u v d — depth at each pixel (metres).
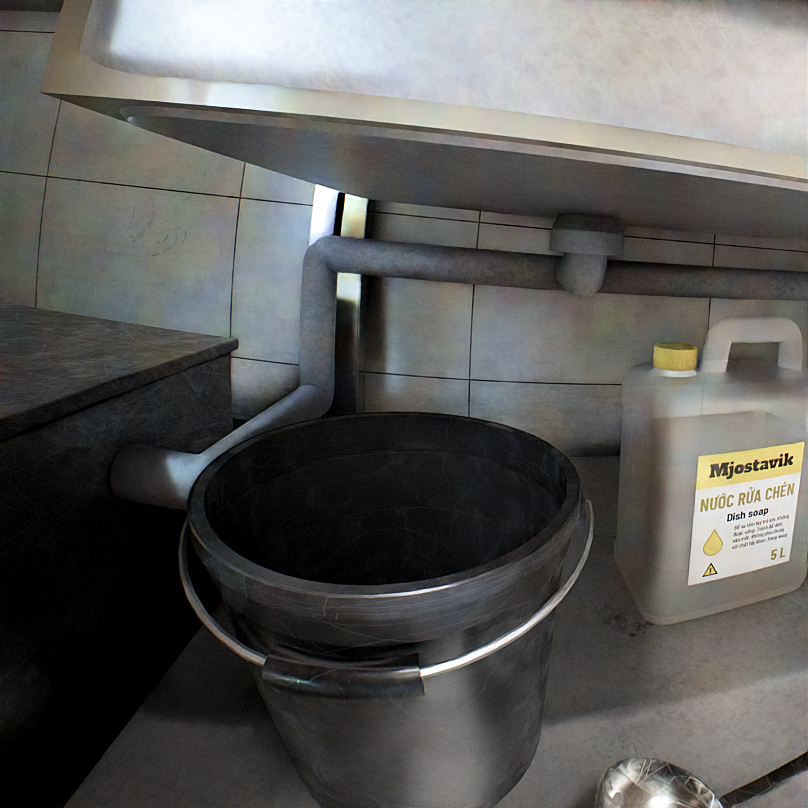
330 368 0.453
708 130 0.188
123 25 0.105
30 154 0.423
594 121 0.175
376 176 0.274
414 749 0.141
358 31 0.138
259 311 0.578
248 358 0.566
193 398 0.300
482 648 0.152
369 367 0.637
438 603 0.146
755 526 0.393
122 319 0.486
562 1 0.164
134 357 0.253
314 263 0.441
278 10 0.127
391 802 0.135
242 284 0.570
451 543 0.314
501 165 0.209
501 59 0.156
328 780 0.130
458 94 0.155
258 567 0.127
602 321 0.772
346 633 0.130
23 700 0.089
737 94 0.187
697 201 0.294
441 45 0.149
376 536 0.289
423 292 0.675
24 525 0.122
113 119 0.488
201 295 0.543
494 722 0.170
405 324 0.662
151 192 0.515
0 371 0.156
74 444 0.168
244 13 0.123
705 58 0.183
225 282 0.559
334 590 0.130
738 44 0.189
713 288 0.607
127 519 0.201
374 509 0.293
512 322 0.721
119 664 0.158
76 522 0.158
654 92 0.175
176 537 0.249
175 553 0.244
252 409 0.562
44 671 0.107
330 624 0.128
